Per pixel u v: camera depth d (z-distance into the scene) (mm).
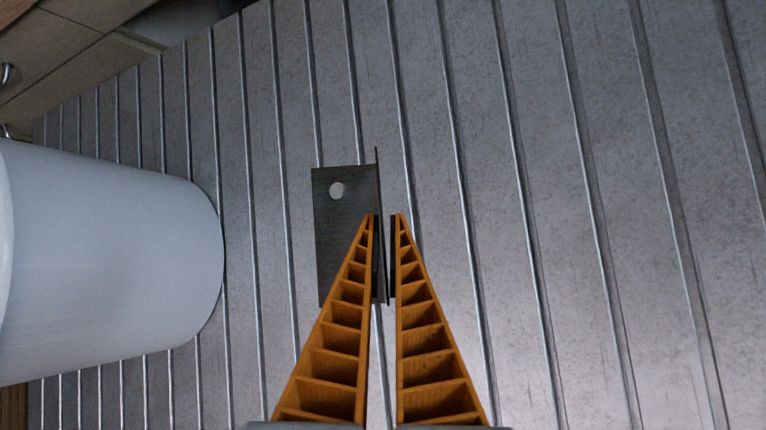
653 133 427
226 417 656
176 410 708
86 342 540
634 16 454
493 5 524
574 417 439
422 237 532
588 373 436
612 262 435
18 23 896
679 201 422
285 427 110
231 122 703
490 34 512
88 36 963
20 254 458
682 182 412
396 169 556
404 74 562
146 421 743
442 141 530
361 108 588
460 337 500
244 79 706
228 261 681
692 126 412
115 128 853
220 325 678
